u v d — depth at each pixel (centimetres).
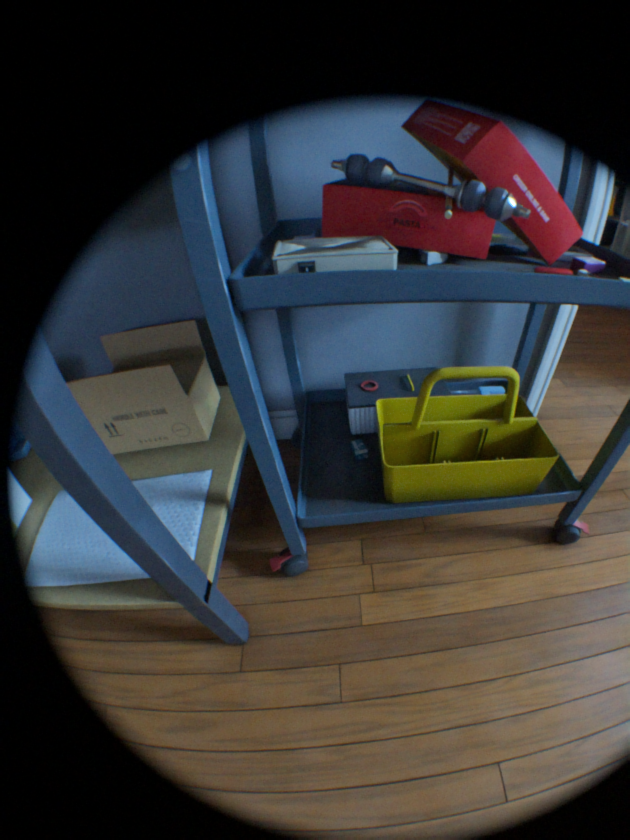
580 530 67.5
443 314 73.7
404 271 28.6
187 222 23.1
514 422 58.6
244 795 39.1
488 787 40.8
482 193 31.9
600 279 30.7
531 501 58.2
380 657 54.1
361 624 58.0
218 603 44.8
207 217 23.1
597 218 59.5
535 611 59.6
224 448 60.0
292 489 79.5
